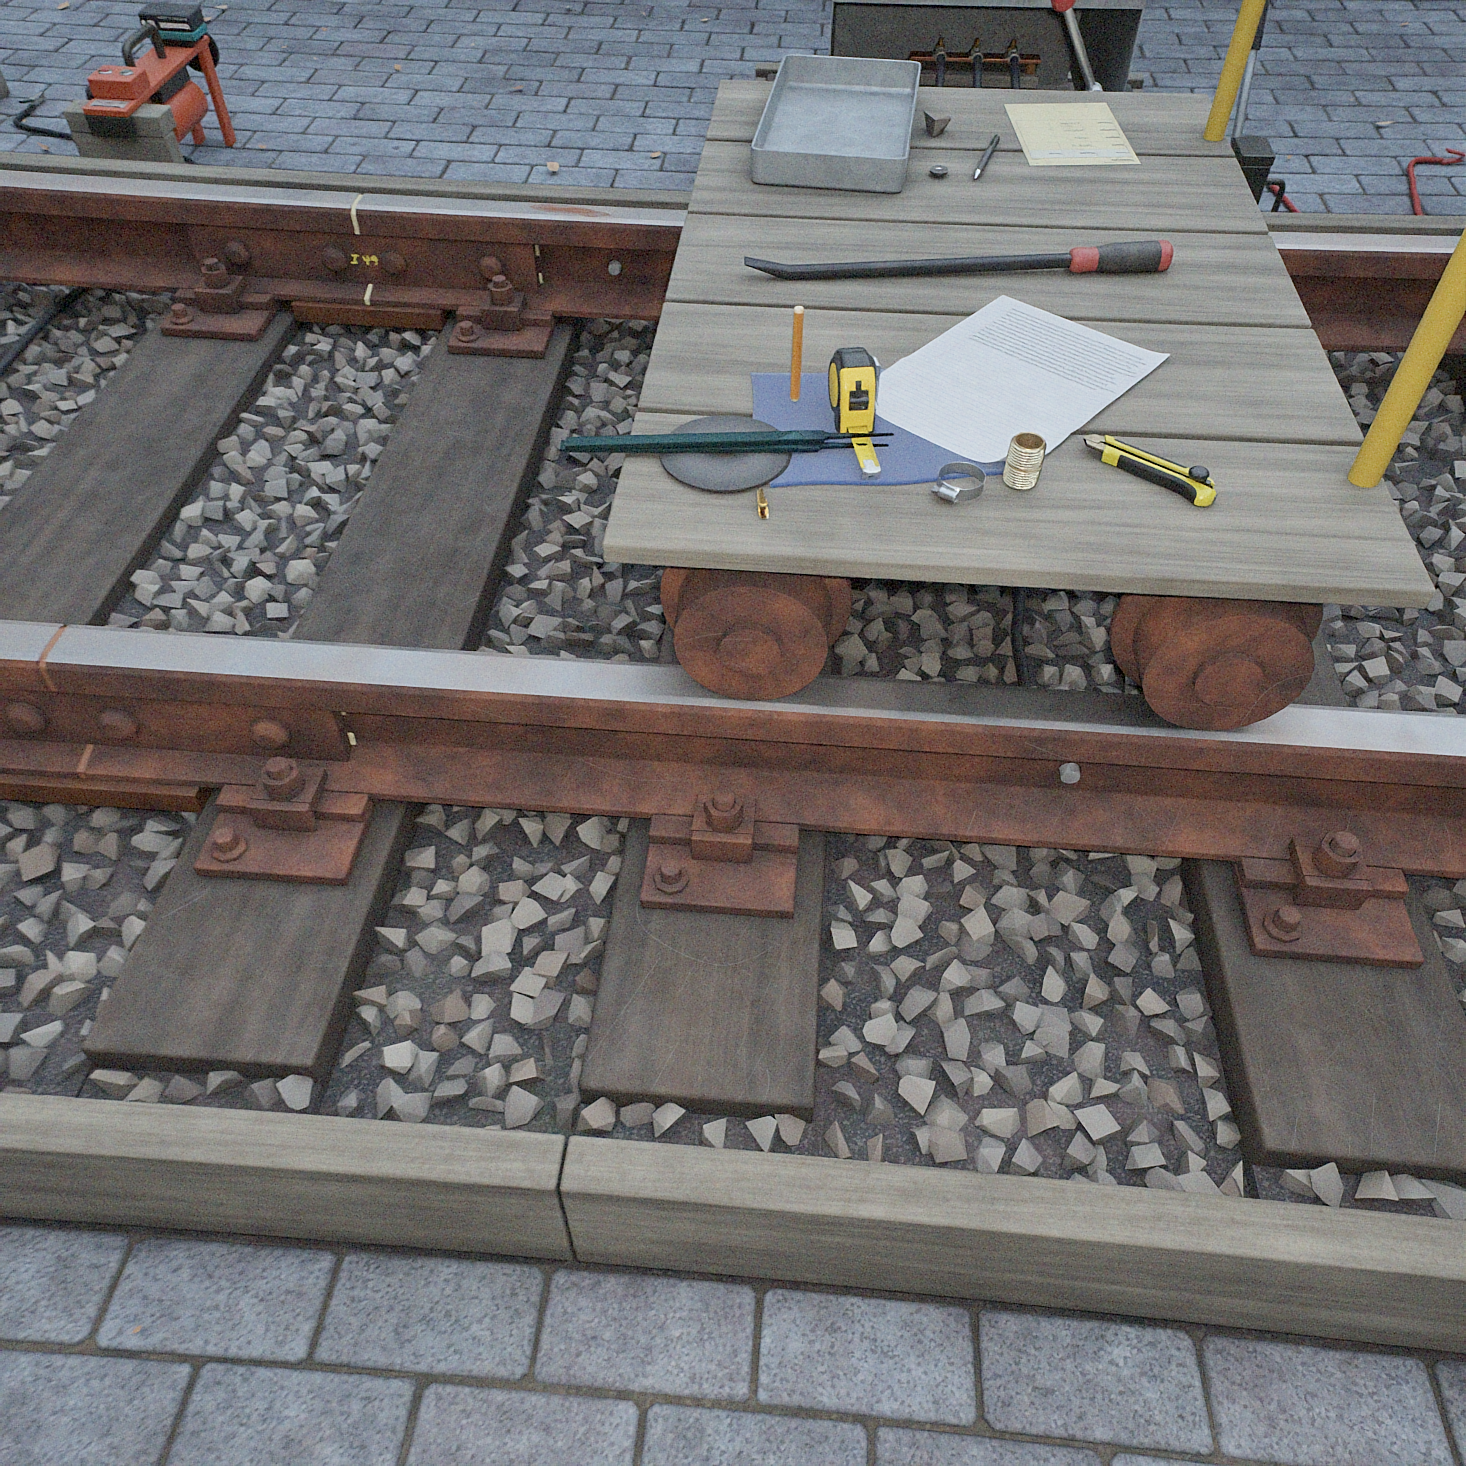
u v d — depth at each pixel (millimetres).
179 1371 1098
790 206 1535
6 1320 1129
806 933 1224
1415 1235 1015
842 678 1234
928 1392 1089
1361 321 1974
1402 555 1063
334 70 3265
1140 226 1498
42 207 2010
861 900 1310
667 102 3144
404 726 1305
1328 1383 1099
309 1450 1056
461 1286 1146
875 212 1524
